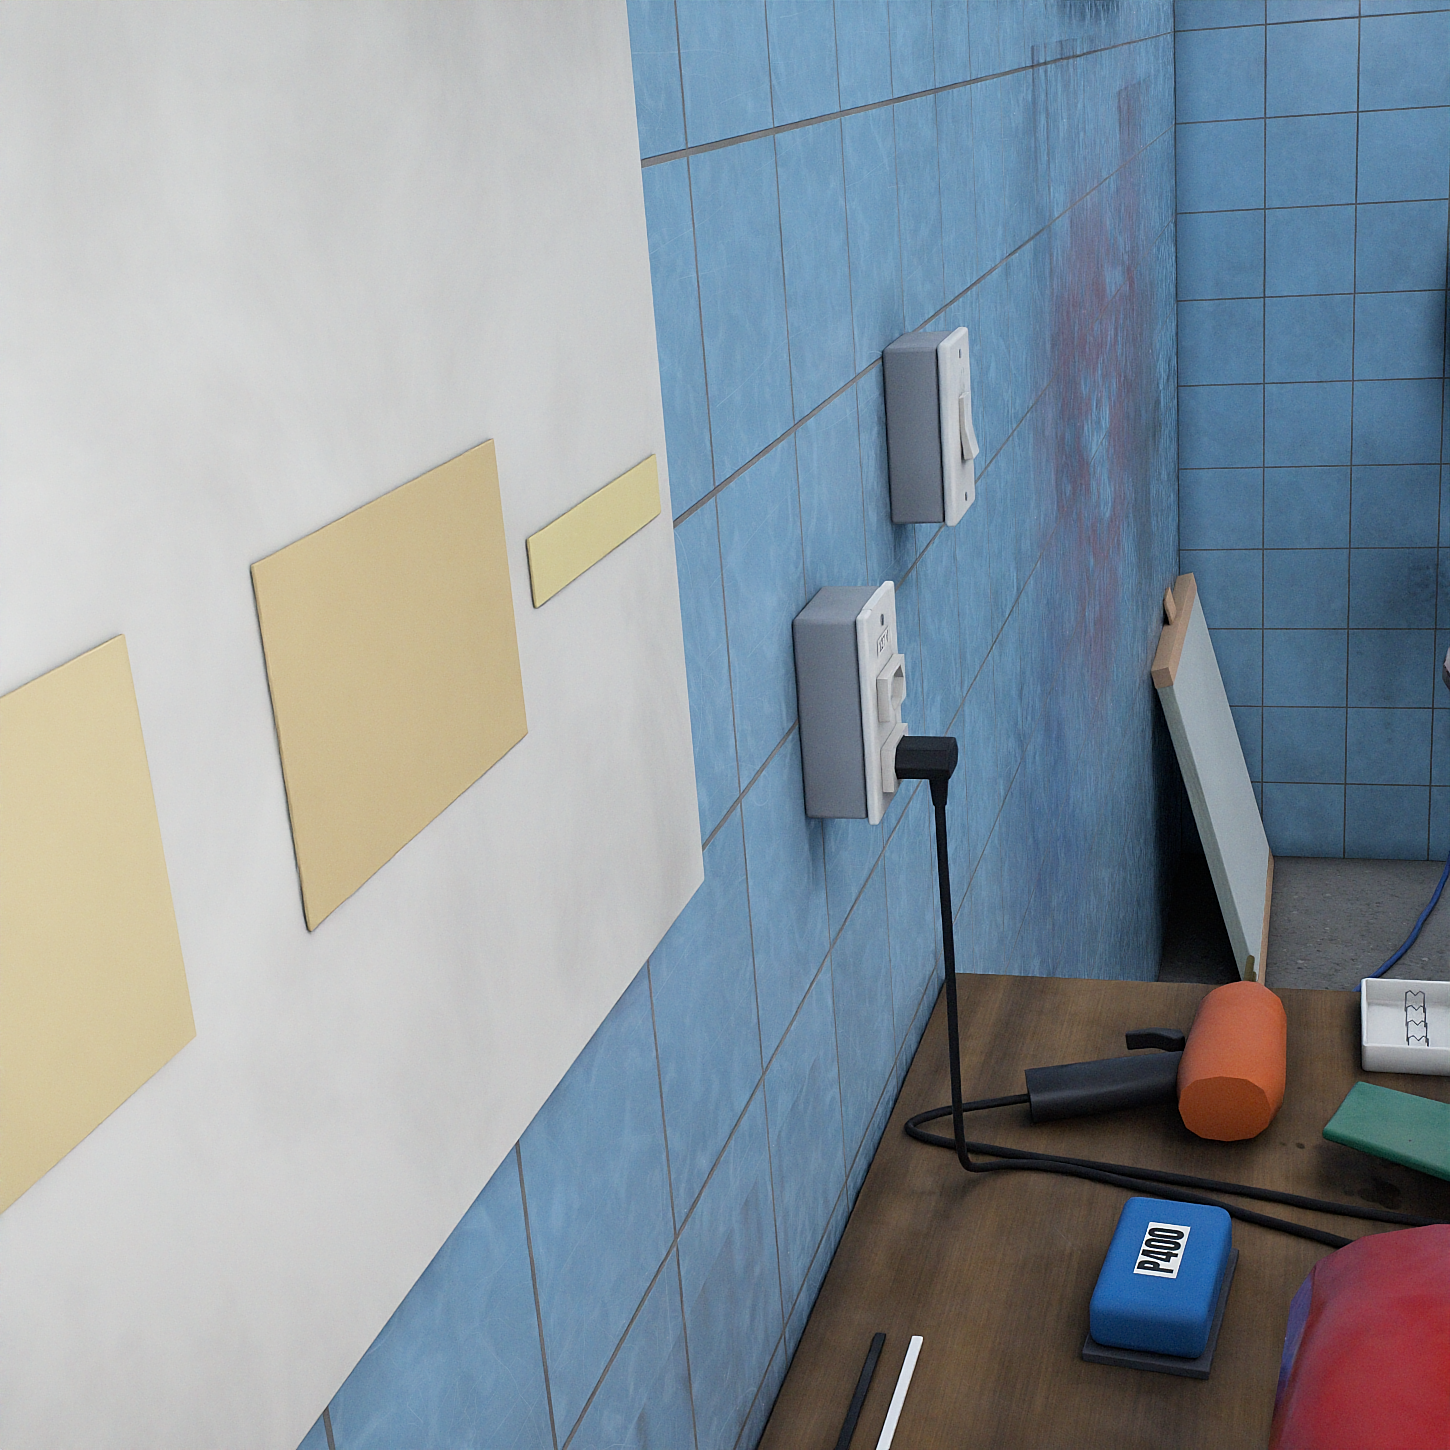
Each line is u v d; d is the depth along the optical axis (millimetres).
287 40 528
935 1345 1095
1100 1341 1068
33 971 428
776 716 1051
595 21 746
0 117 416
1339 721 3788
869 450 1251
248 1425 520
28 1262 430
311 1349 552
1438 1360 714
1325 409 3612
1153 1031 1357
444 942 631
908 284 1357
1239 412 3653
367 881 580
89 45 445
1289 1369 773
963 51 1542
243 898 513
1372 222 3491
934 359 1272
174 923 480
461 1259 677
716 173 935
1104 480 2532
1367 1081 1324
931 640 1454
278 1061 532
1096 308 2419
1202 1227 1117
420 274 607
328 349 552
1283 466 3664
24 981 425
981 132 1624
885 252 1287
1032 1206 1215
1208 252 3578
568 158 722
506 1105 681
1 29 415
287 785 532
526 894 695
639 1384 856
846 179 1182
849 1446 1022
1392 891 3714
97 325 449
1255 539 3720
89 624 448
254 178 513
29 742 425
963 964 1603
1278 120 3478
